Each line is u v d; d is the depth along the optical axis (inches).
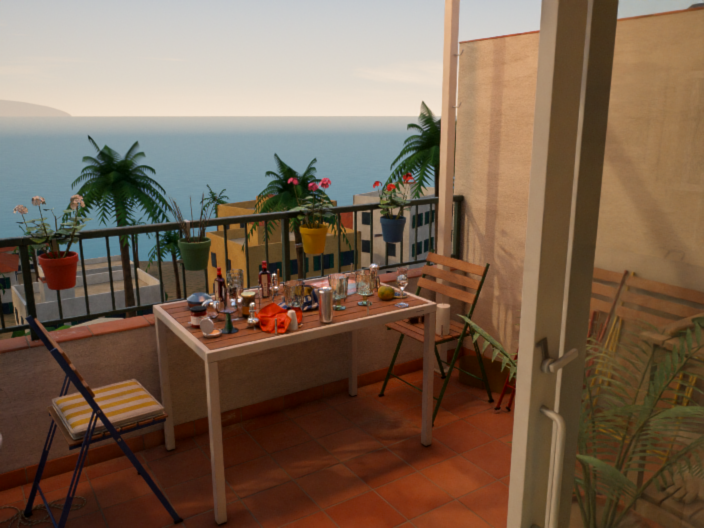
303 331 96.12
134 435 114.56
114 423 88.11
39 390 103.61
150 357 113.28
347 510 98.17
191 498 101.29
